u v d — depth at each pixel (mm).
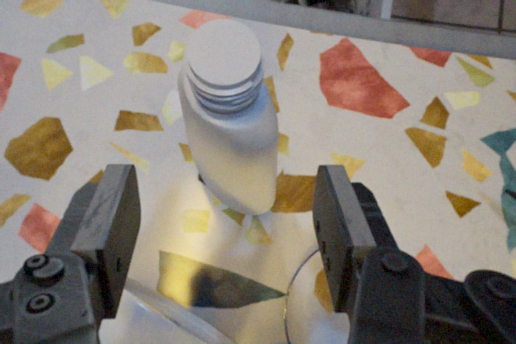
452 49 297
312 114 276
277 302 244
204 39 134
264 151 162
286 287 246
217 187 228
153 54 284
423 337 81
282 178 264
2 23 286
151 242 251
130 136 268
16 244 248
